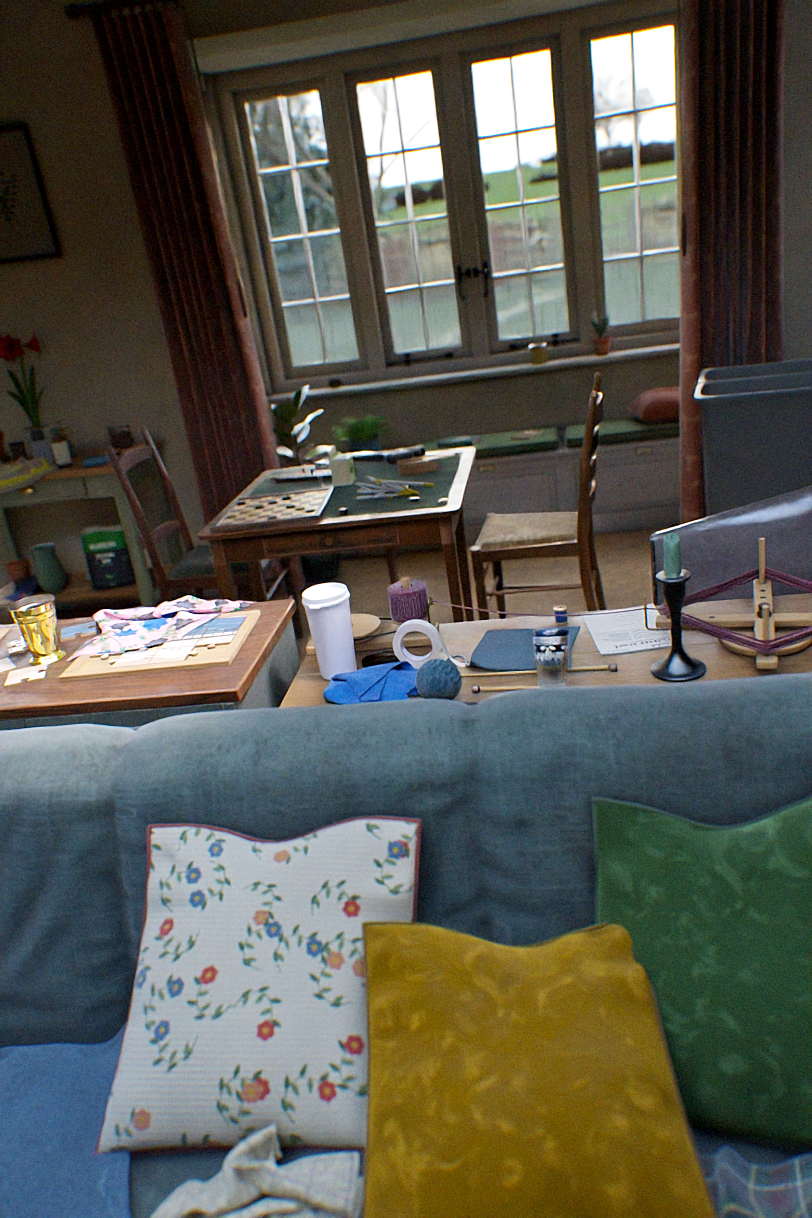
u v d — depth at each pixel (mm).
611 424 4952
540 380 5193
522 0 4247
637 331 5115
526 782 1441
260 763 1520
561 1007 1276
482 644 1973
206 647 1944
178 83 3998
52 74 4154
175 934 1435
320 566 4799
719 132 3802
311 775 1492
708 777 1402
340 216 5082
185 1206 1246
